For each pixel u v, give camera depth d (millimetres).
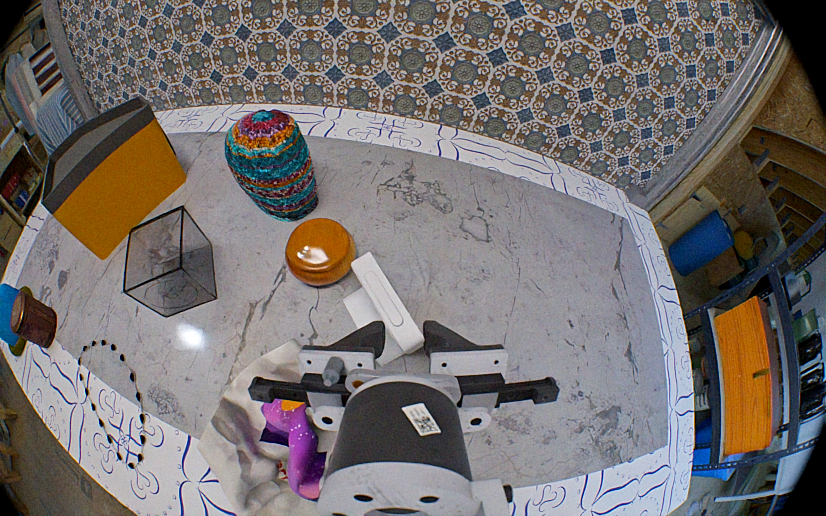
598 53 254
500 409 237
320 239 254
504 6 241
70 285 205
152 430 169
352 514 64
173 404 188
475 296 294
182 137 370
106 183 195
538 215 375
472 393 126
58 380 140
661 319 322
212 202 308
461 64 343
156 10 196
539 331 284
